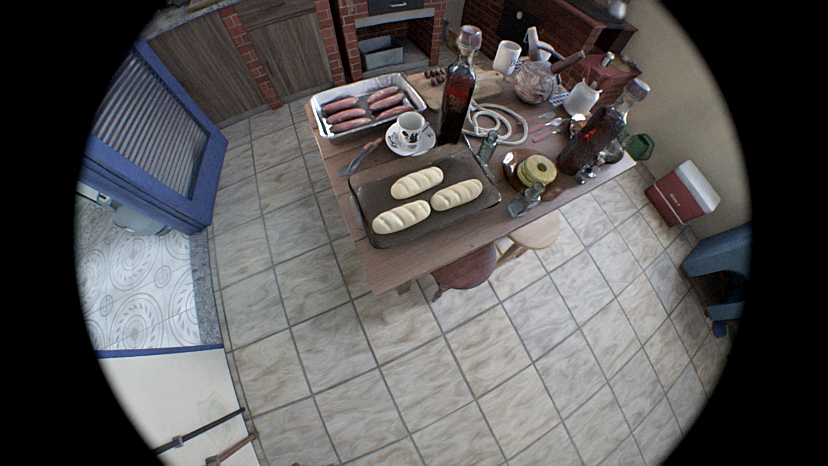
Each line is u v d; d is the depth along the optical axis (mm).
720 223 1233
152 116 1018
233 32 1102
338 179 587
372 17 1416
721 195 1176
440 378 1063
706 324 1168
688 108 1191
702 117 1125
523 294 1238
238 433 845
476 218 559
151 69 843
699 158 1250
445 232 542
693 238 1438
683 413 946
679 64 1112
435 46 1836
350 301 1194
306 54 1469
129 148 815
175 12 923
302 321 1140
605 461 879
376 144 606
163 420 556
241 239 1293
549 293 1243
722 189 1158
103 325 1002
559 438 944
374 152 626
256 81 1456
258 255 1260
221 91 1376
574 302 1226
